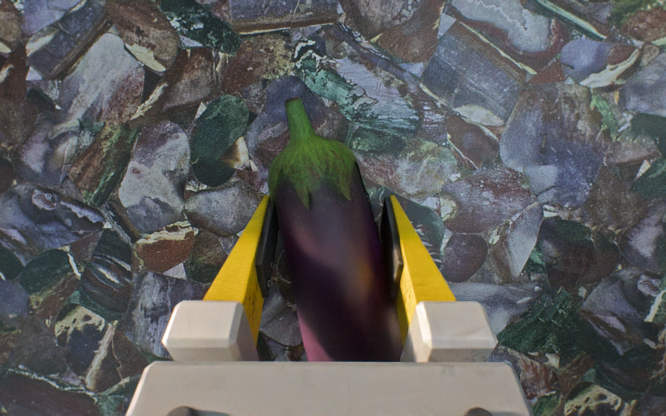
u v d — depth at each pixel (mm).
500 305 145
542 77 139
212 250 149
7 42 148
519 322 145
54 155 149
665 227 140
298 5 141
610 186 140
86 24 146
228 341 76
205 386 64
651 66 137
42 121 149
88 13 145
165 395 63
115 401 155
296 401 62
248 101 145
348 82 142
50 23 146
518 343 145
